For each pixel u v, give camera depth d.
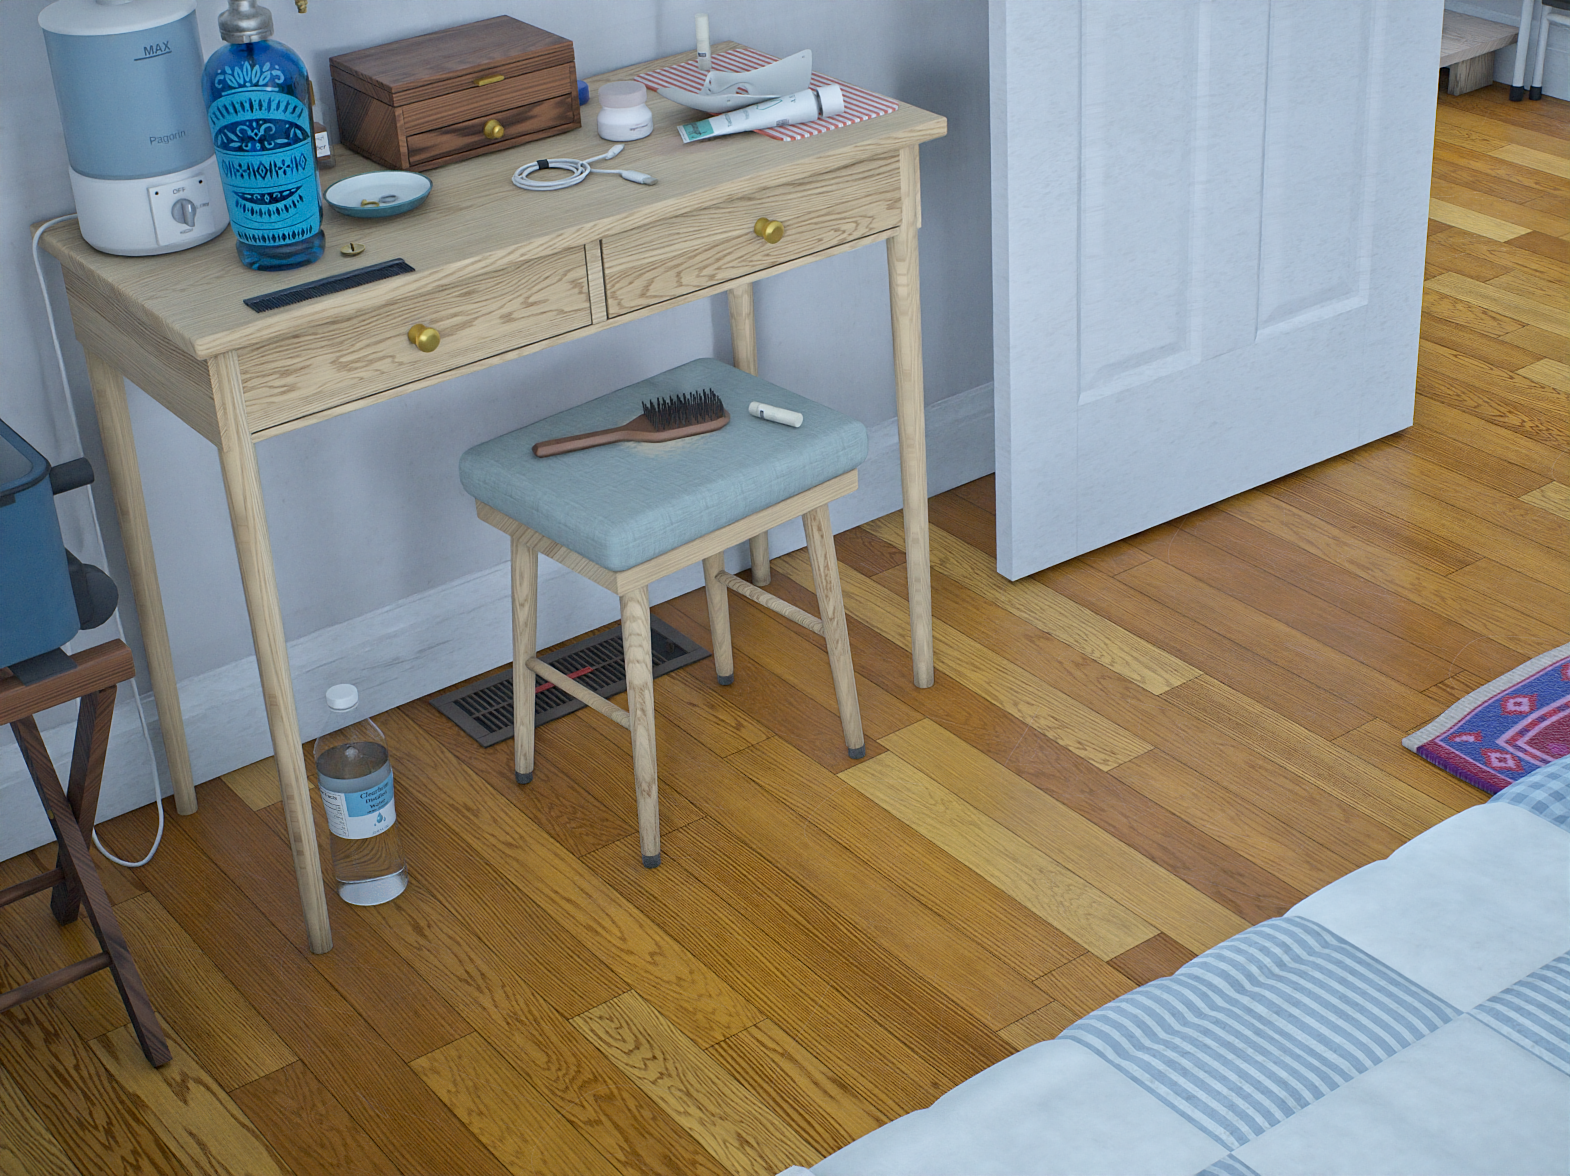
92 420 2.832
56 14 2.493
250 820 3.005
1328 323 3.552
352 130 2.805
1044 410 3.304
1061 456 3.354
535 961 2.732
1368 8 3.365
